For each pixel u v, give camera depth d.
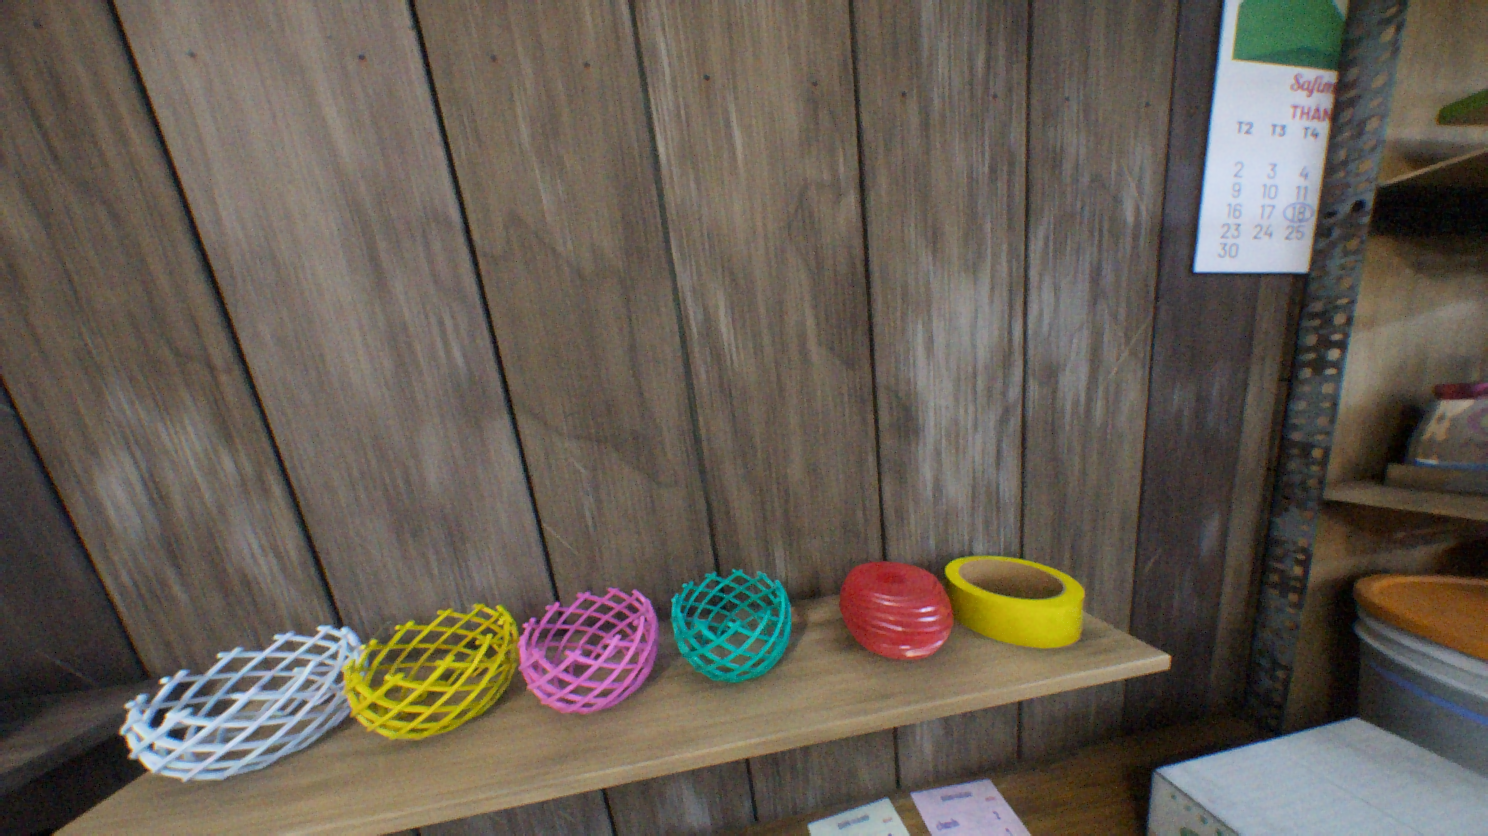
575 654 0.241
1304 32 0.379
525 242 0.304
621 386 0.335
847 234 0.345
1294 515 0.467
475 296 0.305
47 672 0.301
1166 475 0.453
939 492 0.407
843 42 0.318
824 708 0.256
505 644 0.278
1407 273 0.454
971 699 0.257
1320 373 0.432
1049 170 0.366
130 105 0.254
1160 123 0.376
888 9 0.319
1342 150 0.410
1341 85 0.392
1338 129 0.397
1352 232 0.398
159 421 0.285
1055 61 0.349
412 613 0.339
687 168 0.315
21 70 0.243
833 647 0.319
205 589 0.309
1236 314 0.430
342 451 0.308
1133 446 0.438
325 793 0.219
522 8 0.279
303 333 0.291
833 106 0.325
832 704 0.259
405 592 0.335
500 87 0.285
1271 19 0.371
